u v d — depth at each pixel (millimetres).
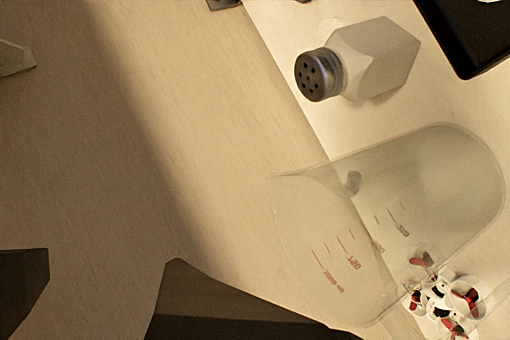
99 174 463
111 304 427
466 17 322
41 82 475
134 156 481
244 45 570
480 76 333
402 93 406
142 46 526
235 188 504
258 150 528
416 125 405
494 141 343
